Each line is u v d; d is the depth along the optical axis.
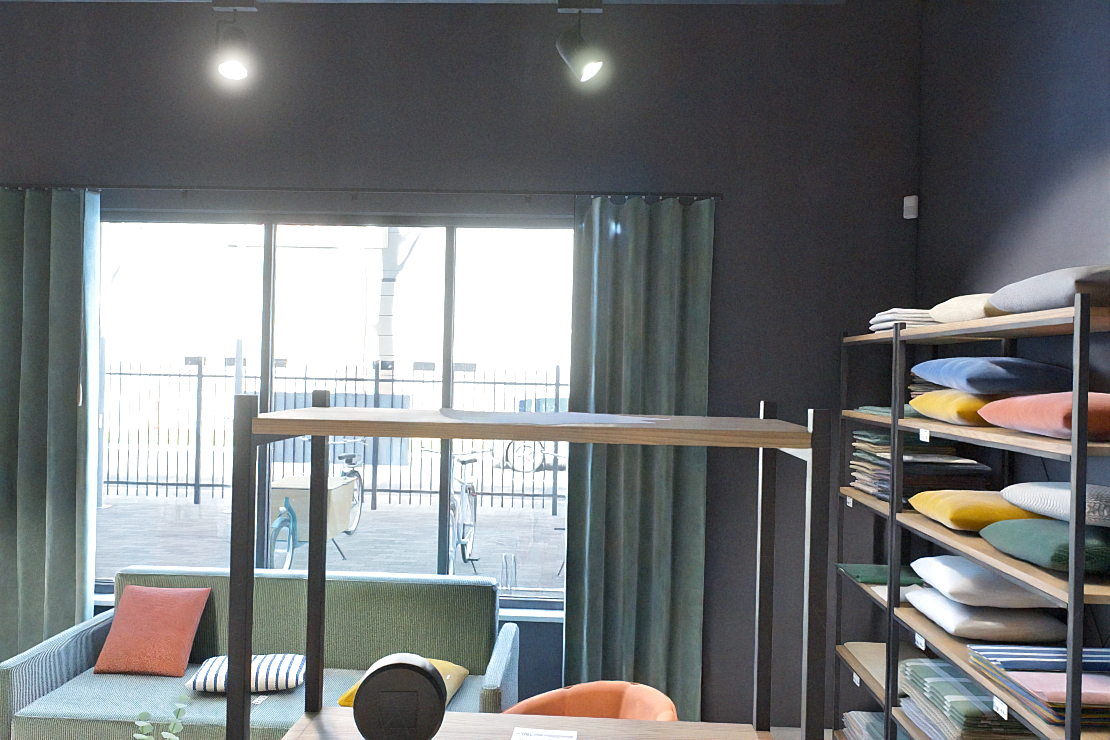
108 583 4.505
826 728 4.230
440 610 3.784
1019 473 3.162
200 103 4.386
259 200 4.370
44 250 4.263
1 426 4.193
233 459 1.123
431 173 4.330
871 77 4.230
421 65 4.334
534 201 4.305
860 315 4.228
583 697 2.882
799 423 4.240
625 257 4.125
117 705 3.291
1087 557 2.119
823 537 1.088
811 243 4.241
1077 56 2.843
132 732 3.166
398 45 4.339
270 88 4.369
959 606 2.800
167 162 4.393
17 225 4.262
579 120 4.296
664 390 4.024
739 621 4.251
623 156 4.285
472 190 4.158
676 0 2.574
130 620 3.693
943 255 3.898
